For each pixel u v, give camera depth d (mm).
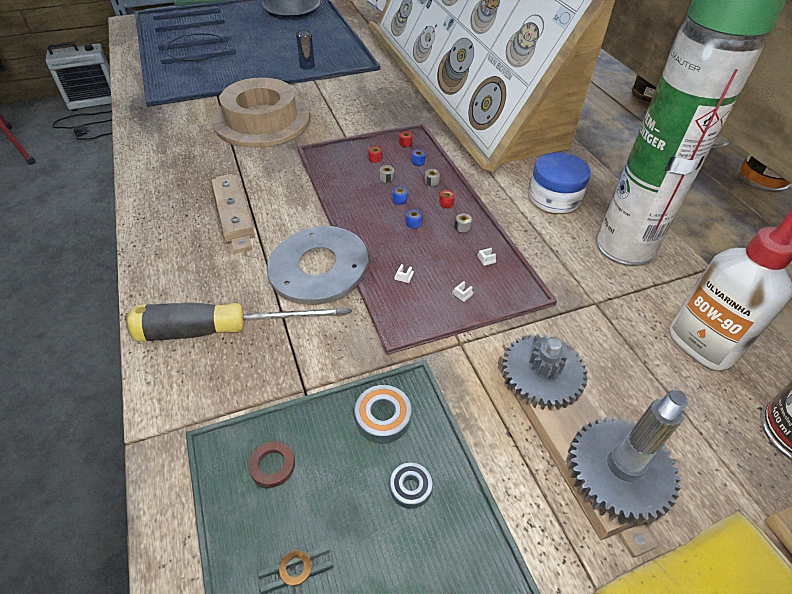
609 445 386
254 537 384
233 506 397
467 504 402
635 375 483
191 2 1050
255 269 565
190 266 566
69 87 2364
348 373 480
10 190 2045
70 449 1354
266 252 582
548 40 613
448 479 414
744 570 348
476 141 699
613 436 391
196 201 638
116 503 1266
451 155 710
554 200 617
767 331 519
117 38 932
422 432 440
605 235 576
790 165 589
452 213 626
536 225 618
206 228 606
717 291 442
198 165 686
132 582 365
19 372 1504
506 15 675
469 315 524
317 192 642
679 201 516
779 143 594
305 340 504
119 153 702
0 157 2187
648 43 730
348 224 611
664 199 509
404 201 633
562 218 627
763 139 611
